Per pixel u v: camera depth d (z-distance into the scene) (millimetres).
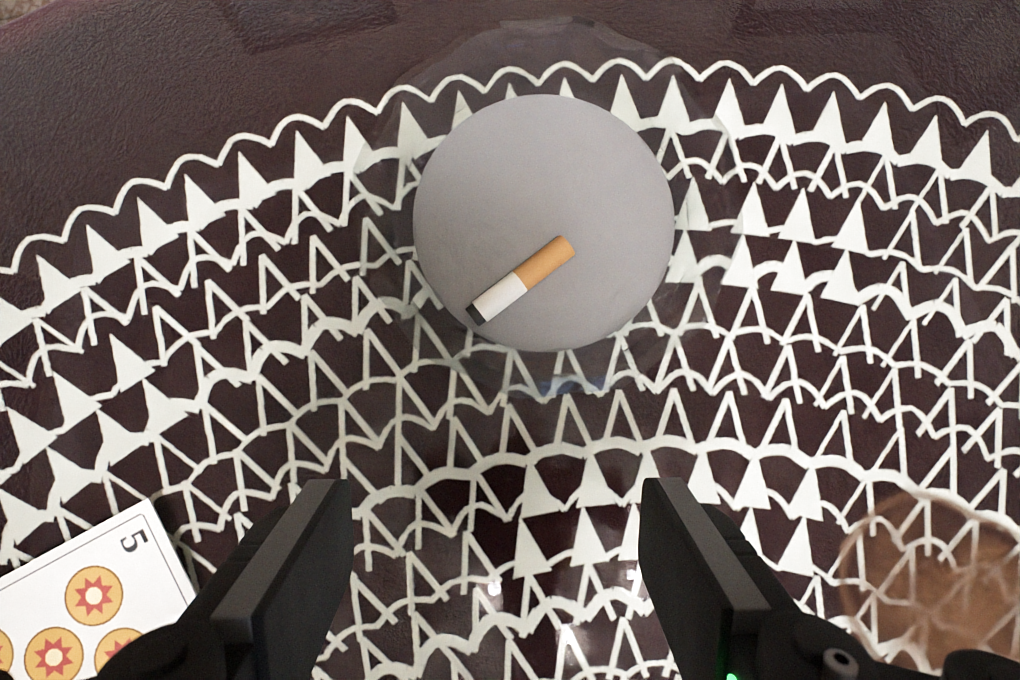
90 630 161
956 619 166
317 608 83
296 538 79
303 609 77
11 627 161
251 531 87
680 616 82
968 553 168
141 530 164
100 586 162
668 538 88
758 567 80
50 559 163
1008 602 167
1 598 162
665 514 89
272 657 67
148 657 55
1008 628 166
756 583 77
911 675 62
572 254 158
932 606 166
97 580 163
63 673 160
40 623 161
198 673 55
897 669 62
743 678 64
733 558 76
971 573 167
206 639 59
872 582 167
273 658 67
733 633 67
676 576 83
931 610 166
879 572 167
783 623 63
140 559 163
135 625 162
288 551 76
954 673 56
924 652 165
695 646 75
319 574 84
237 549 82
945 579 167
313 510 87
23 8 953
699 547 79
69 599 162
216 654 57
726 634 67
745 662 63
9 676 54
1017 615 167
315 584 82
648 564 99
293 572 73
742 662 64
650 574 98
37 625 161
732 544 86
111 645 161
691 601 77
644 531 102
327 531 88
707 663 71
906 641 165
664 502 91
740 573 73
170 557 163
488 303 154
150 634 60
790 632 62
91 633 161
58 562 163
